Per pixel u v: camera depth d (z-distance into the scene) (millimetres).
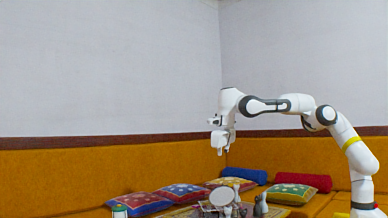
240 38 2987
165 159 2289
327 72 2212
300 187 1820
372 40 1909
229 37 3114
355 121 2005
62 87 1788
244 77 2924
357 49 2007
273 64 2648
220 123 1116
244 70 2928
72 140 1725
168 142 2357
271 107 1063
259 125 2745
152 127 2356
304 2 2388
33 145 1527
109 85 2075
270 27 2685
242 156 2760
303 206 1693
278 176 2238
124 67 2194
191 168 2513
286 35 2540
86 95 1922
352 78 2038
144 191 2094
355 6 2012
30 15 1638
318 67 2279
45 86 1697
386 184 1691
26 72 1606
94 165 1804
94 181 1788
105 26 2084
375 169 969
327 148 2080
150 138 2219
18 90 1559
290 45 2504
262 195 1228
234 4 3070
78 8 1914
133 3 2311
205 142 2698
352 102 2032
